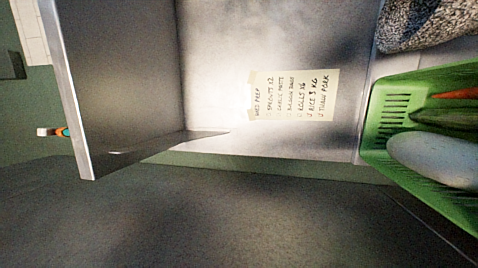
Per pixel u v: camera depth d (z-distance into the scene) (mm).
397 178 260
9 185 402
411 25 269
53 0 193
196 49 433
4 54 548
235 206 321
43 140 649
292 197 352
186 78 457
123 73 286
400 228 265
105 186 398
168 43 399
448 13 177
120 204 327
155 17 352
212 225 271
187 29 426
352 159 404
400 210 310
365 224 273
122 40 280
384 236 249
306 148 430
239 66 419
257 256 216
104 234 252
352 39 354
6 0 532
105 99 258
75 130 233
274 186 399
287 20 372
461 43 253
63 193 367
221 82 438
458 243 236
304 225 271
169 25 399
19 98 624
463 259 212
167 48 397
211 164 506
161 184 408
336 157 419
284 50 388
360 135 378
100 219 284
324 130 410
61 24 200
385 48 263
